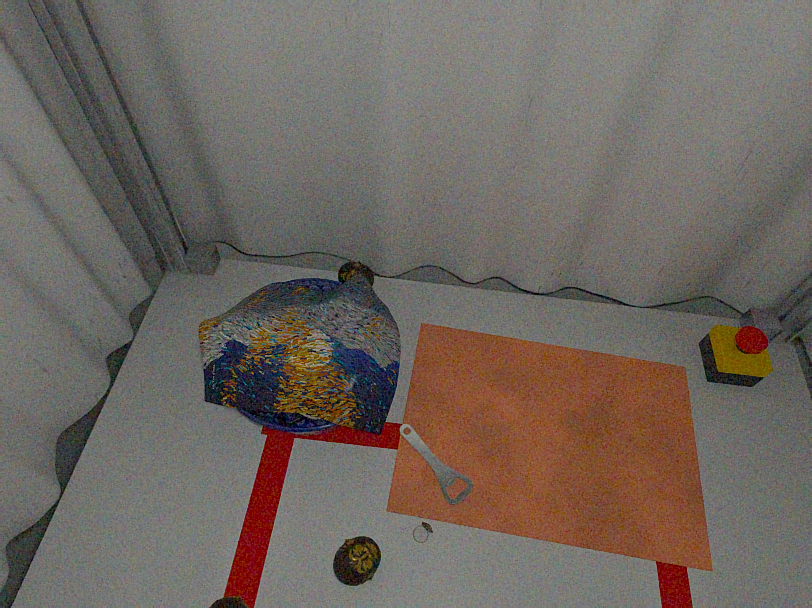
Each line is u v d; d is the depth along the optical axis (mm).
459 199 773
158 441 720
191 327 820
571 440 746
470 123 668
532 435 748
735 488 722
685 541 679
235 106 665
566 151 672
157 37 611
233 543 655
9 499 601
